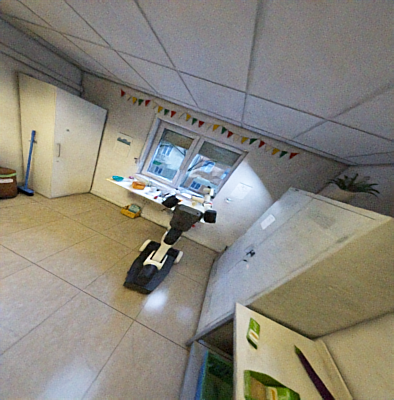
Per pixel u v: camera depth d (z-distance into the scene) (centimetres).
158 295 130.6
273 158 159.8
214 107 130.2
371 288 59.1
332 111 73.0
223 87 90.8
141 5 55.9
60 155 175.3
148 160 210.8
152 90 151.0
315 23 39.6
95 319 99.5
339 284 62.2
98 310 104.7
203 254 209.4
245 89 83.6
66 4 71.2
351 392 57.1
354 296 62.4
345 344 67.0
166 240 107.7
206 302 130.8
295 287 68.8
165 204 110.0
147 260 133.6
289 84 66.1
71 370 76.9
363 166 127.7
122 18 65.9
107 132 203.2
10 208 160.3
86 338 89.7
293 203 109.8
